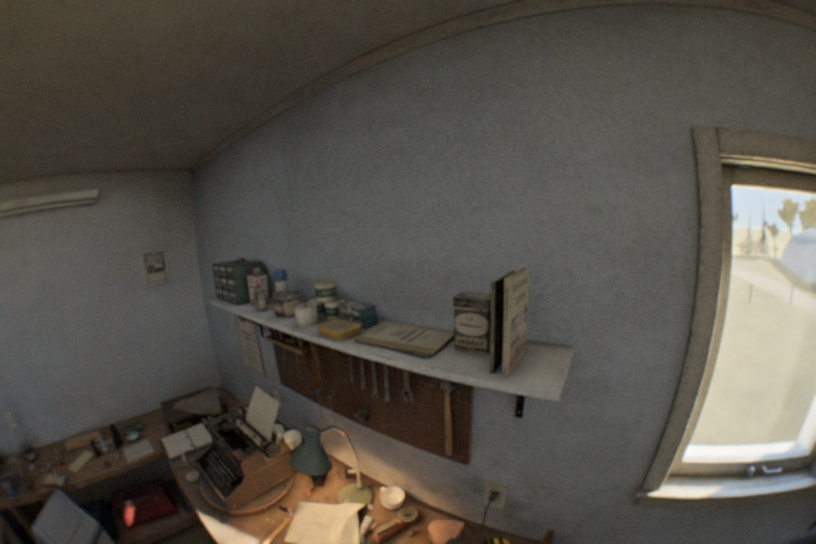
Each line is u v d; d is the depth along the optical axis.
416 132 0.788
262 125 1.216
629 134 0.503
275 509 0.899
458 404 0.810
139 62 0.505
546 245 0.648
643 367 0.546
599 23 0.470
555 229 0.632
